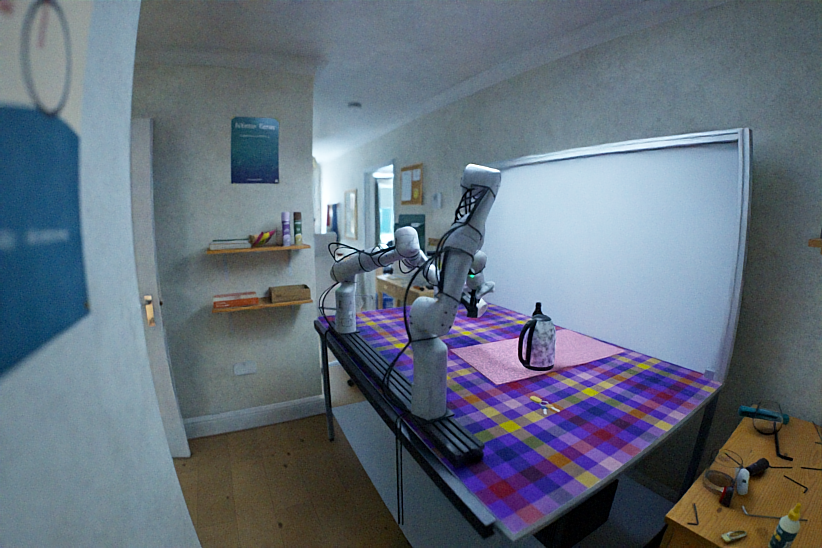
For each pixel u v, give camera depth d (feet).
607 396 3.599
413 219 11.442
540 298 6.552
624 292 4.980
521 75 6.947
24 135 0.733
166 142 5.875
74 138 1.106
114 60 1.491
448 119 9.392
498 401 3.631
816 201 2.971
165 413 5.782
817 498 1.869
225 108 6.327
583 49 5.572
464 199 3.188
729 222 3.572
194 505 4.834
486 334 5.799
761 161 3.482
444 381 3.079
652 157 4.398
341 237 18.414
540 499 2.204
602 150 4.978
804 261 3.144
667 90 4.435
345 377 10.144
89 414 1.099
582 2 4.495
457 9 5.008
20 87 0.677
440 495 4.665
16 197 0.718
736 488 2.249
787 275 3.329
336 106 10.239
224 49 5.894
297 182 7.278
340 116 11.370
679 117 4.352
